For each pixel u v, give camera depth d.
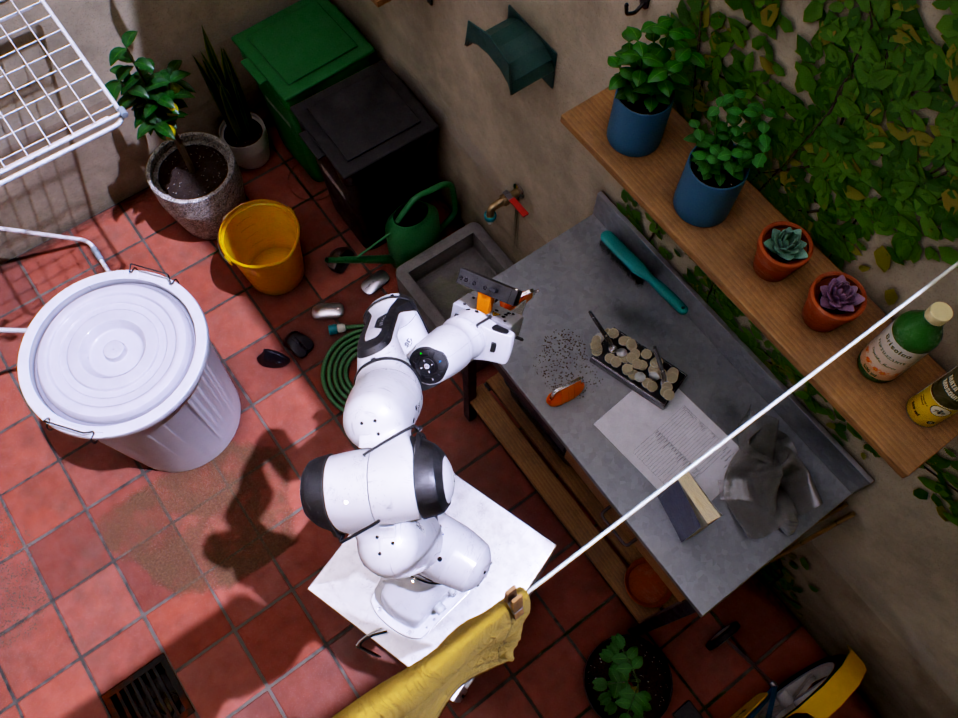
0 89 2.385
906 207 1.207
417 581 1.593
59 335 2.177
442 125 2.609
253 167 3.052
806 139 1.297
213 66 2.683
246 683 2.351
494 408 2.490
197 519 2.538
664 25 1.294
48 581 2.459
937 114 1.083
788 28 1.206
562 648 2.397
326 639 2.400
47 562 2.482
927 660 1.927
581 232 2.012
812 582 2.211
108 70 2.551
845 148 1.238
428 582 1.546
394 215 2.780
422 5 2.231
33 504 2.552
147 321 2.192
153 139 2.872
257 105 3.049
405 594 1.623
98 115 2.657
